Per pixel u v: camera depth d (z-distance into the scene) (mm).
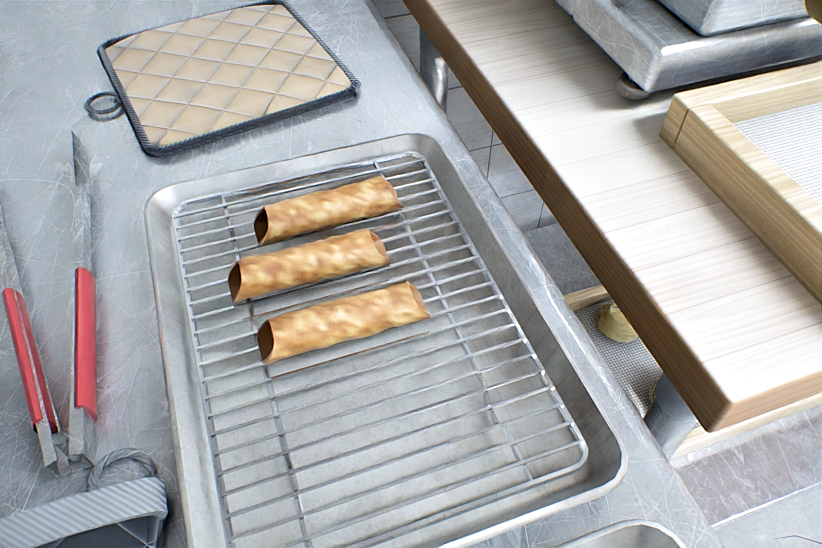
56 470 370
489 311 454
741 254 492
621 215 518
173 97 599
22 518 336
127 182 539
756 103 563
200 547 331
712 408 429
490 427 374
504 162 1315
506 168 1330
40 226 505
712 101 543
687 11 551
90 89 624
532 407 406
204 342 435
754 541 1224
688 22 554
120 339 437
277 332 384
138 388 413
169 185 500
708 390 428
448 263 455
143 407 405
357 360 427
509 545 352
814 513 1260
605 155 566
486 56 667
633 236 503
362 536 354
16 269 468
